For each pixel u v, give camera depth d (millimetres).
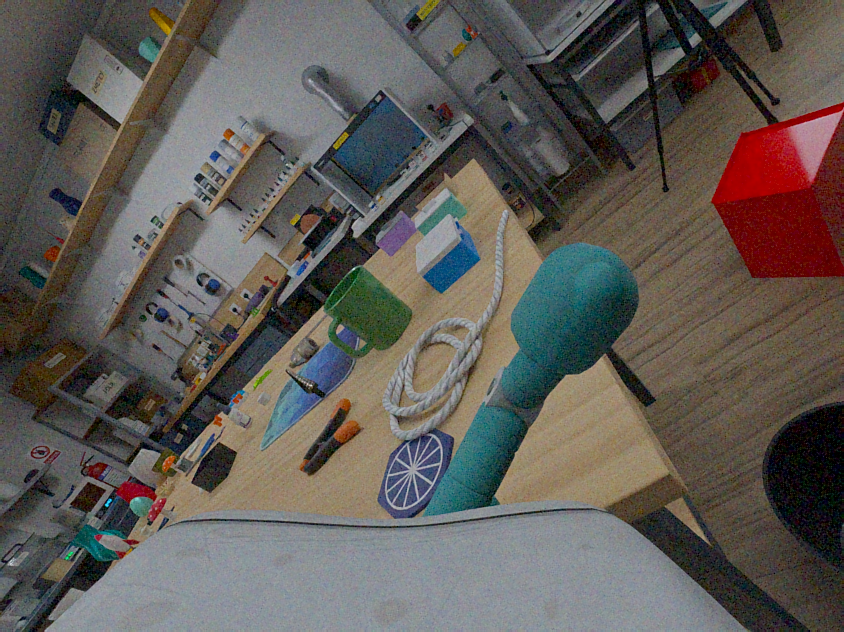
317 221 2365
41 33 1838
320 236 2453
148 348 3288
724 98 1786
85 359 3040
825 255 933
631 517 203
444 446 320
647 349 1288
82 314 3091
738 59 1372
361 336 540
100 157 2188
